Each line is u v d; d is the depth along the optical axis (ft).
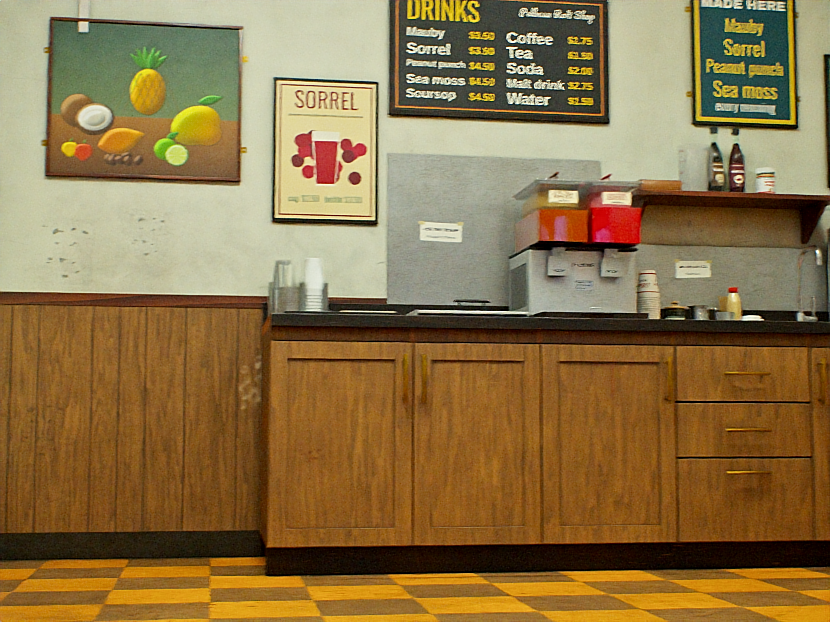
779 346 15.283
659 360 14.913
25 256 16.044
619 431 14.787
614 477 14.729
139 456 16.045
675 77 17.635
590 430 14.734
